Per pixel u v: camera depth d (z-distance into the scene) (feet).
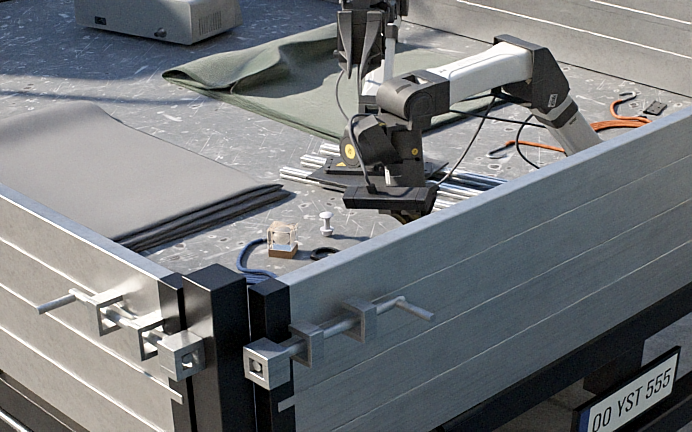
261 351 4.506
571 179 5.606
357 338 4.841
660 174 6.123
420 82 6.236
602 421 7.105
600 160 5.713
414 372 5.340
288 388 4.803
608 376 7.097
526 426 9.819
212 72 9.855
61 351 5.488
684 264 6.689
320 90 9.639
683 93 9.541
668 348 10.839
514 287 5.605
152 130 9.004
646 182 6.057
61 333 5.416
